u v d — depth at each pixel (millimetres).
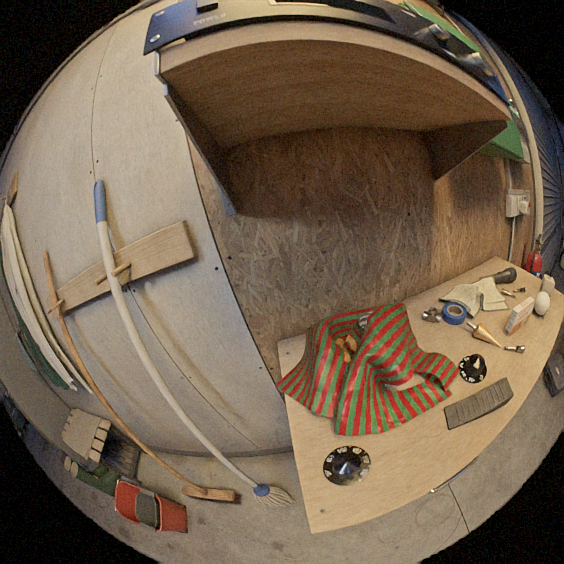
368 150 308
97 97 139
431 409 193
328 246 374
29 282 228
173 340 408
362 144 303
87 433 412
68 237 261
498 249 465
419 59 58
